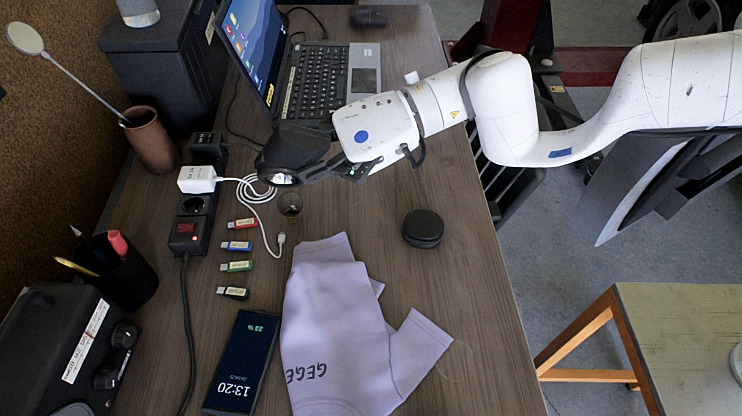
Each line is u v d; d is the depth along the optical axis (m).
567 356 1.378
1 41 0.665
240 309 0.643
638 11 2.886
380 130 0.542
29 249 0.710
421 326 0.642
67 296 0.499
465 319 0.654
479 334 0.639
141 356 0.604
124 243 0.585
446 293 0.681
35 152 0.730
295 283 0.637
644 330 0.723
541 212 1.754
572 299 1.508
